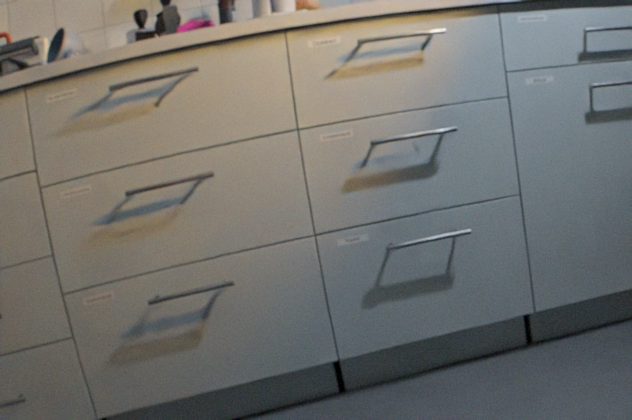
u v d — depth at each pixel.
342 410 1.711
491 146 1.782
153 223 1.489
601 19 1.825
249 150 1.547
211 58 1.463
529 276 1.900
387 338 1.778
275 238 1.615
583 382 1.725
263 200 1.585
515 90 1.775
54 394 1.456
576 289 1.963
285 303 1.656
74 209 1.402
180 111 1.461
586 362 1.840
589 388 1.688
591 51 1.834
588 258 1.958
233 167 1.540
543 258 1.905
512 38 1.742
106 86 1.376
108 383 1.510
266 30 1.483
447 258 1.799
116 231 1.455
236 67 1.492
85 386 1.487
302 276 1.660
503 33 1.729
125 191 1.411
